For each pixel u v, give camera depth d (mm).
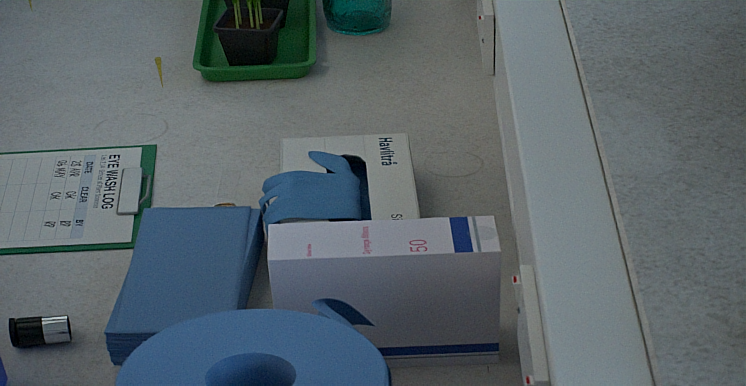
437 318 1297
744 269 1049
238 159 1671
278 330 1101
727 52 1347
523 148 1216
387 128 1722
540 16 1435
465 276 1264
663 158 1186
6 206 1592
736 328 990
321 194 1482
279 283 1263
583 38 1380
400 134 1591
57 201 1598
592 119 1250
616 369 964
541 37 1394
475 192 1595
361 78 1833
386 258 1247
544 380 988
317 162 1541
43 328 1365
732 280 1038
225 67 1813
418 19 1977
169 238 1453
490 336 1315
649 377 956
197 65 1820
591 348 984
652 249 1075
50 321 1369
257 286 1457
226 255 1425
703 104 1262
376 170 1528
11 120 1770
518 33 1403
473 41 1914
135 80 1850
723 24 1399
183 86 1831
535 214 1129
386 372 1055
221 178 1637
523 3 1462
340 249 1255
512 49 1374
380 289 1271
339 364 1064
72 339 1390
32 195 1611
